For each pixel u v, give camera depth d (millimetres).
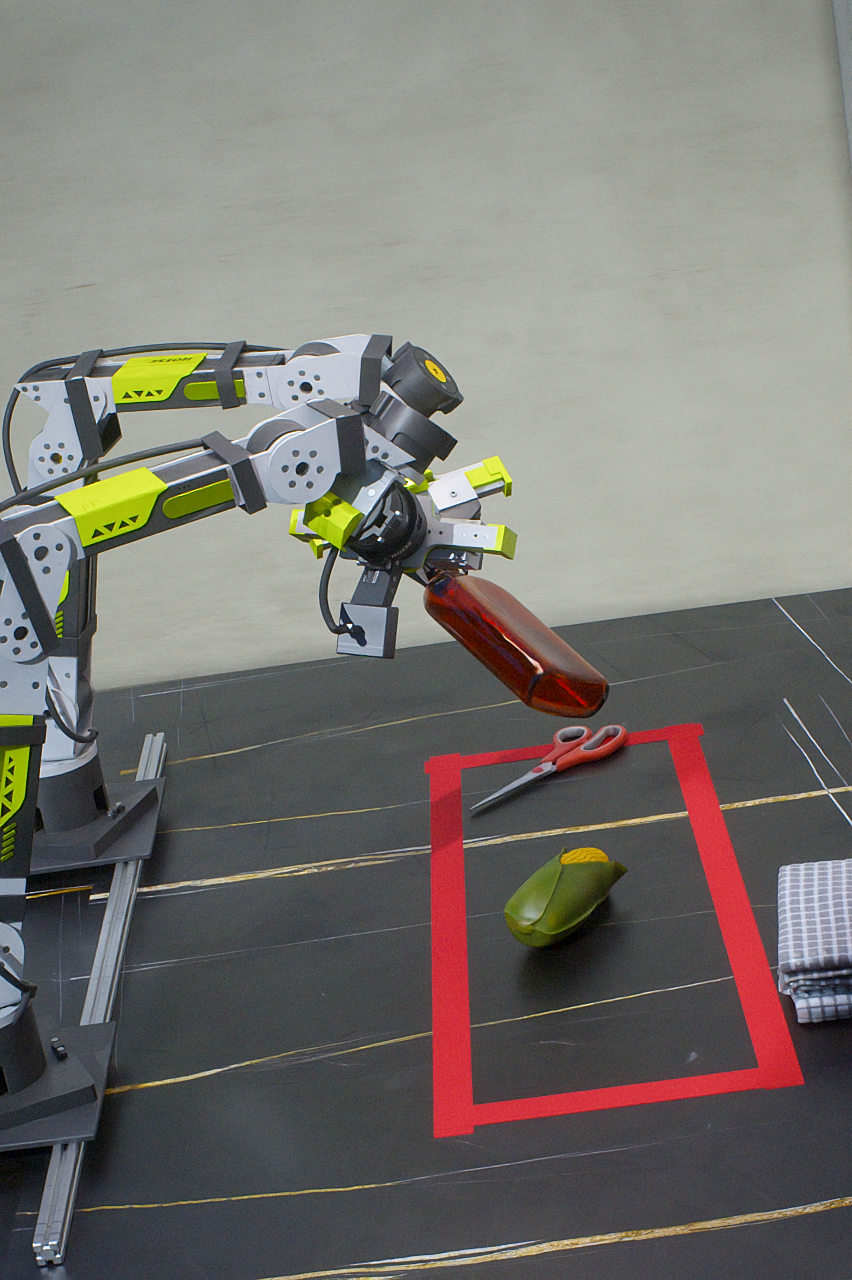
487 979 2205
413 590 5448
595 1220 1849
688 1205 1850
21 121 4998
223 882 2455
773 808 2435
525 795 2540
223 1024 2197
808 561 5420
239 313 5182
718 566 5425
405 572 2109
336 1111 2039
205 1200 1945
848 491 5352
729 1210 1836
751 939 2203
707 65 4957
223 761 2728
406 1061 2096
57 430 2337
